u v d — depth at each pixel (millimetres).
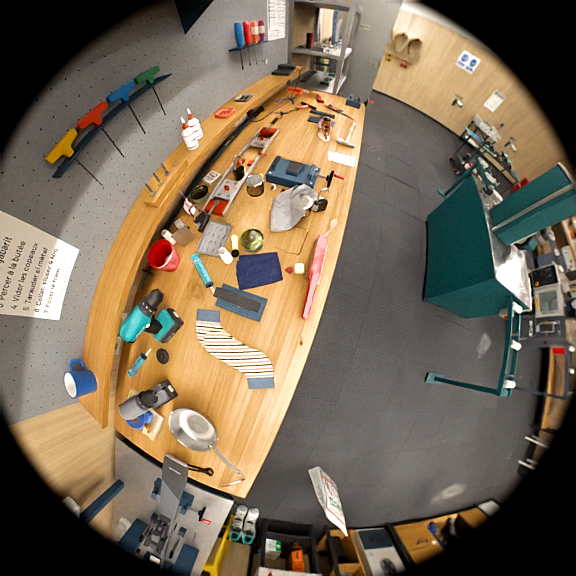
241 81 588
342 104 975
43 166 131
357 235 1694
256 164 777
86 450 290
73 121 142
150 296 414
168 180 457
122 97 193
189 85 370
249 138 828
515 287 675
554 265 798
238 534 698
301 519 974
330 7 422
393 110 2478
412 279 1614
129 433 484
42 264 195
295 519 974
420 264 1652
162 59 215
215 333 607
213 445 465
